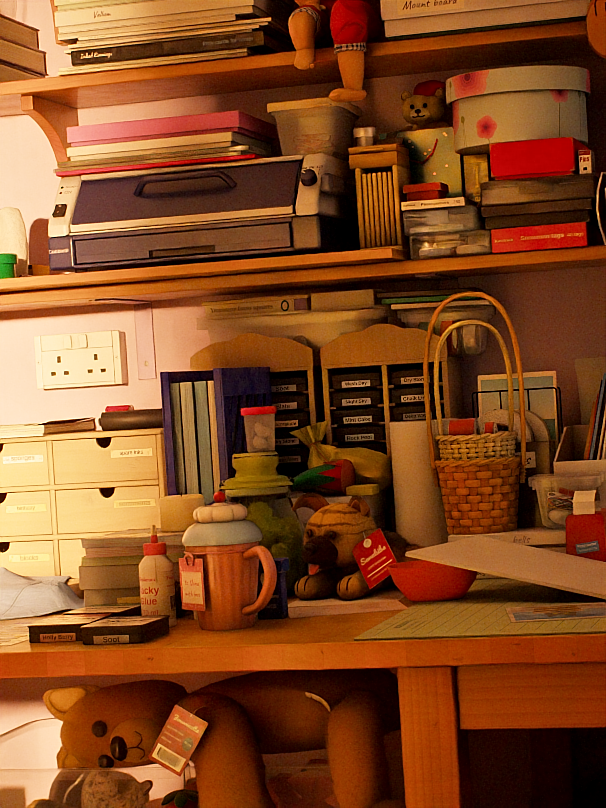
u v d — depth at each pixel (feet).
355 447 10.277
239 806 7.853
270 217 9.844
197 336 10.970
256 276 10.128
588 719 7.473
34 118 10.648
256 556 8.279
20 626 8.801
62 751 8.813
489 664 7.465
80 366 11.019
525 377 10.240
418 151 10.306
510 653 7.441
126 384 11.079
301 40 9.881
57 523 10.475
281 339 10.433
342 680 8.269
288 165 9.994
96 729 8.486
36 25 11.163
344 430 10.370
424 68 10.450
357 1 9.843
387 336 10.292
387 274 9.960
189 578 8.236
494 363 10.565
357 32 9.789
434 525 9.865
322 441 10.497
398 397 10.294
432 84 10.439
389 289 10.697
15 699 11.287
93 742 8.522
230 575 8.187
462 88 9.888
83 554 10.436
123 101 10.941
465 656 7.483
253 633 8.048
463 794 7.613
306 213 9.798
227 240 9.901
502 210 9.803
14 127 11.209
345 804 7.823
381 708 8.120
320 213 9.850
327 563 9.060
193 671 7.752
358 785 7.791
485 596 8.762
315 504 9.274
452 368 10.340
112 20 10.226
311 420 10.403
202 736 7.990
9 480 10.530
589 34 9.507
